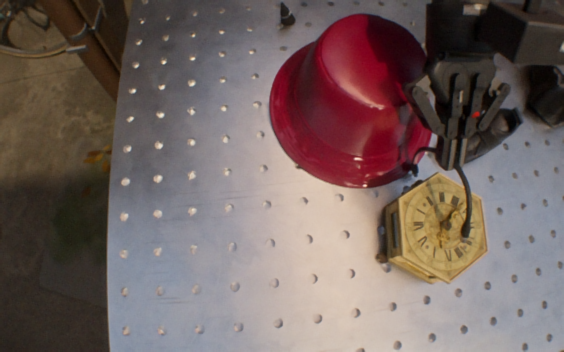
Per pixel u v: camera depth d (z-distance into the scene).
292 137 0.454
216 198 0.442
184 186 0.447
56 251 1.083
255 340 0.383
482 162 0.465
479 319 0.389
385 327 0.388
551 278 0.405
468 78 0.295
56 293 1.033
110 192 0.442
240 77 0.506
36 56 1.349
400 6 0.569
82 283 1.050
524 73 0.528
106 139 1.235
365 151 0.406
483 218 0.367
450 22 0.261
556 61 0.194
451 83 0.294
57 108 1.283
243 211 0.437
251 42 0.530
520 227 0.432
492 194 0.449
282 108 0.469
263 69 0.512
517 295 0.398
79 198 1.153
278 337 0.384
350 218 0.436
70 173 1.186
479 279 0.407
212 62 0.516
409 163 0.451
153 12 0.555
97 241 1.102
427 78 0.298
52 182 1.172
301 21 0.548
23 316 0.996
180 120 0.480
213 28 0.540
